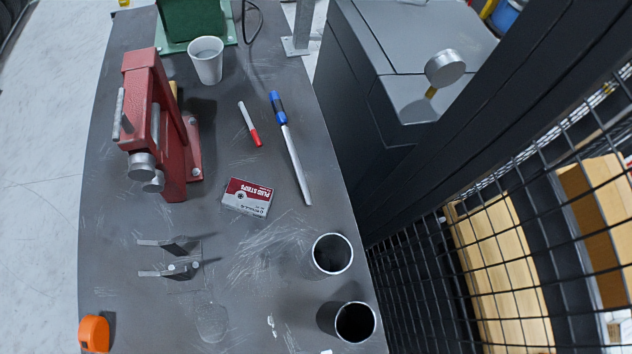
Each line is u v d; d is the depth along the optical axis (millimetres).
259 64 792
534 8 238
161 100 500
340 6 882
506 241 550
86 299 500
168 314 500
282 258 558
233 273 542
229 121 701
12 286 1239
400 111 682
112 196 605
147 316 496
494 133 355
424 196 582
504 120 332
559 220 320
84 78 1936
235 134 684
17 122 1751
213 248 563
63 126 1734
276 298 522
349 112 978
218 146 669
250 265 550
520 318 326
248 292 526
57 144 1669
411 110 685
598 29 165
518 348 435
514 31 279
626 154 1428
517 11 2014
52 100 1842
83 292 506
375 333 490
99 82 760
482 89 364
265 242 572
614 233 351
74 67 1996
